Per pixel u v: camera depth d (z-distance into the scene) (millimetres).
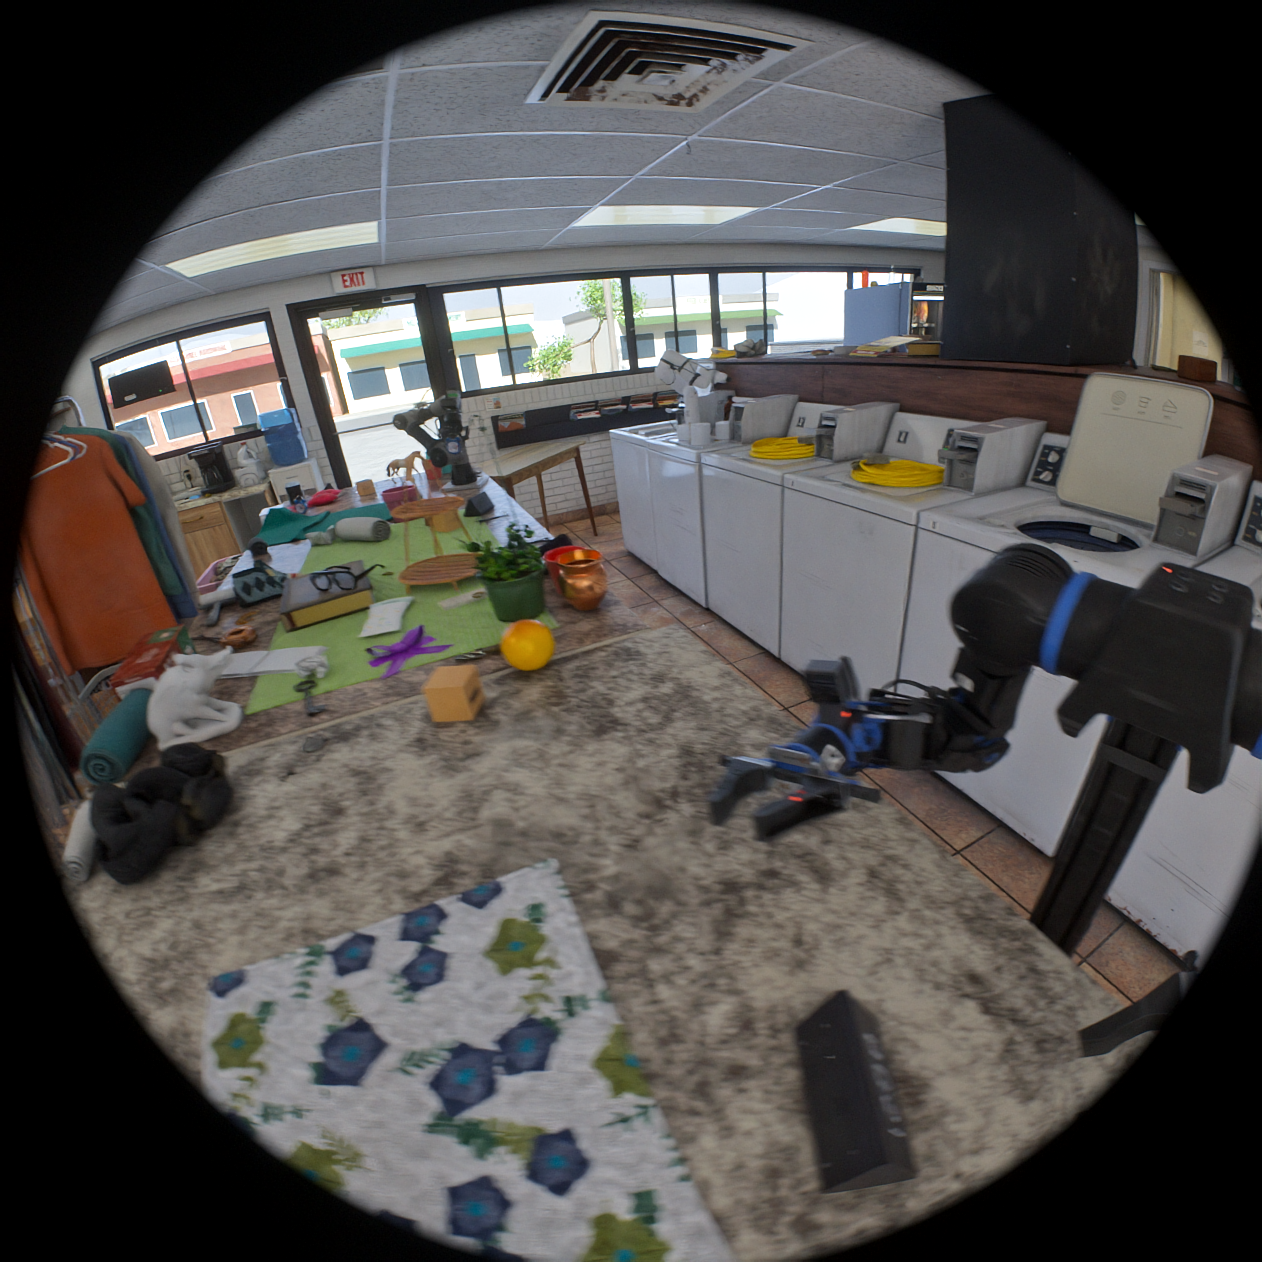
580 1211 343
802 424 2855
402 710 968
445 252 3792
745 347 3410
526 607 1232
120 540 1402
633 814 705
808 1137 380
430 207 2616
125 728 871
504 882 623
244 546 3866
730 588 2896
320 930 581
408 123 1573
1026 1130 347
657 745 821
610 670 1023
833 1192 339
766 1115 399
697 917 569
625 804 722
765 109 1809
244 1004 495
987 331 1860
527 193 2636
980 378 1978
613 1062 444
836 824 659
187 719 930
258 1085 420
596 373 4858
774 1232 321
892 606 1872
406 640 1192
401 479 3002
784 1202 340
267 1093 415
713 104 1748
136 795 687
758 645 2792
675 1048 454
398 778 807
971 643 557
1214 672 366
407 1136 393
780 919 557
